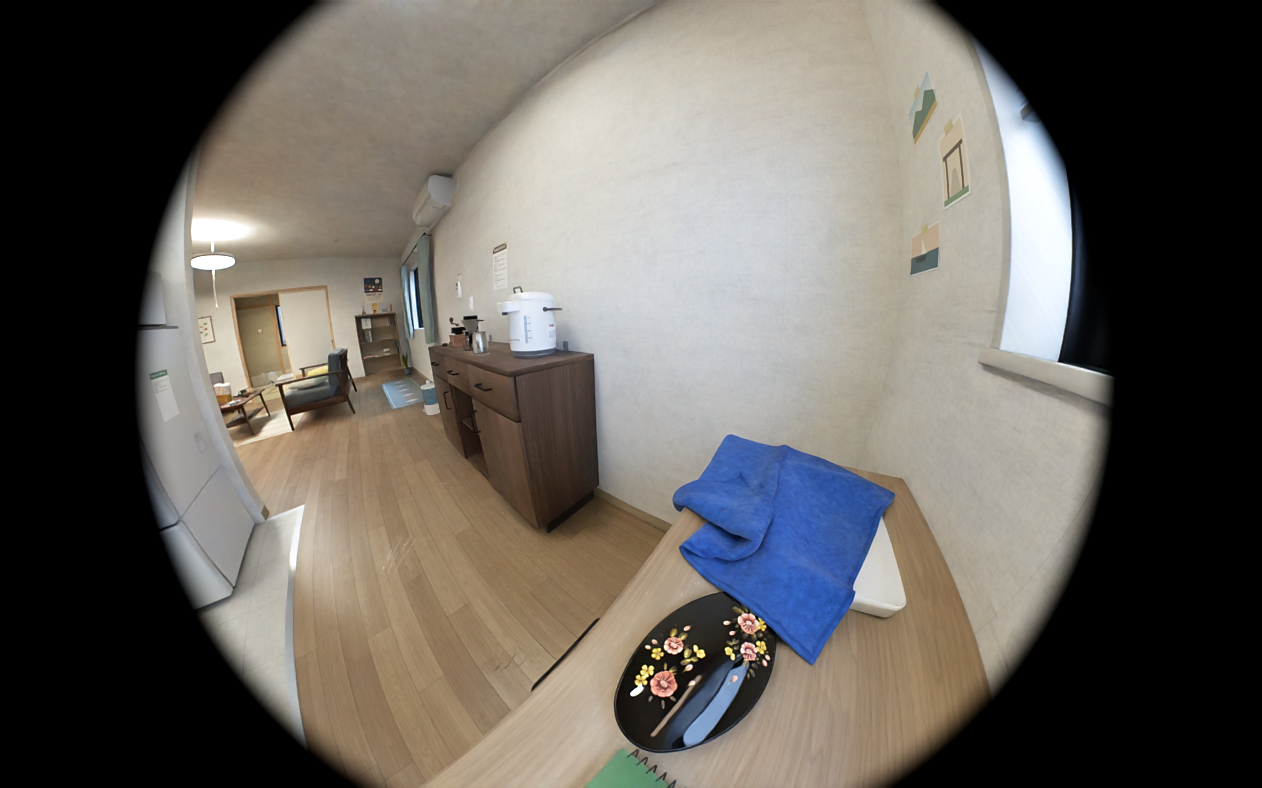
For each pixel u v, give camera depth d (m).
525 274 1.305
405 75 0.623
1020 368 0.106
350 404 2.131
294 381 1.578
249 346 2.711
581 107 0.835
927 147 0.219
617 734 0.091
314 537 0.693
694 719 0.091
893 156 0.342
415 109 0.883
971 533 0.135
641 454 1.078
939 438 0.249
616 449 1.165
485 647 0.527
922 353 0.333
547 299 0.979
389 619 0.513
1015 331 0.121
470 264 1.738
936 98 0.141
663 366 0.918
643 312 0.917
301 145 0.687
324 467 1.209
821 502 0.303
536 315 0.951
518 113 1.082
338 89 0.498
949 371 0.246
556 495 1.029
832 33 0.273
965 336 0.209
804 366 0.632
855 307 0.515
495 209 1.385
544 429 0.927
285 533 0.629
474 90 0.886
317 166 0.947
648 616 0.190
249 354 2.729
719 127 0.579
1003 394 0.133
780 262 0.607
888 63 0.216
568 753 0.076
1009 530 0.086
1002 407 0.133
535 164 1.084
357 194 1.537
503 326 1.566
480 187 1.468
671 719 0.093
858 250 0.475
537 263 1.223
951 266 0.233
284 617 0.316
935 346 0.290
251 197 0.774
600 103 0.778
